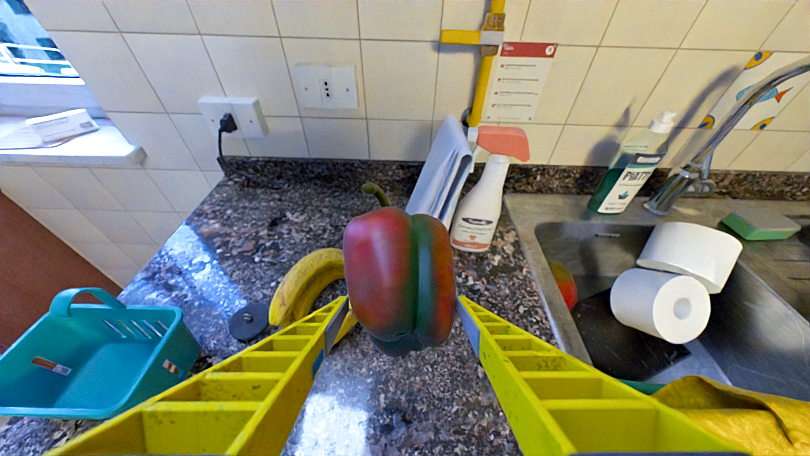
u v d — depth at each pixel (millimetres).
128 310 348
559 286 574
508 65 539
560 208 640
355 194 665
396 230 159
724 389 413
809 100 575
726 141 641
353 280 157
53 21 504
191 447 72
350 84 542
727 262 500
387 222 161
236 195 653
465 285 484
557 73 548
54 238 904
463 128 631
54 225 877
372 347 403
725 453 58
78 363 367
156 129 645
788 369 460
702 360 567
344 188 682
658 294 514
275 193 662
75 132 696
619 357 563
